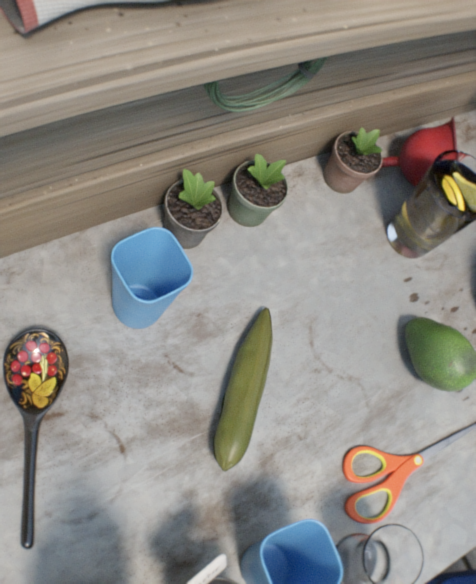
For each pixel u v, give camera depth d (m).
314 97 0.693
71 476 0.611
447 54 0.747
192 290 0.721
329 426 0.706
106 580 0.582
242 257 0.754
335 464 0.691
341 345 0.747
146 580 0.593
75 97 0.296
